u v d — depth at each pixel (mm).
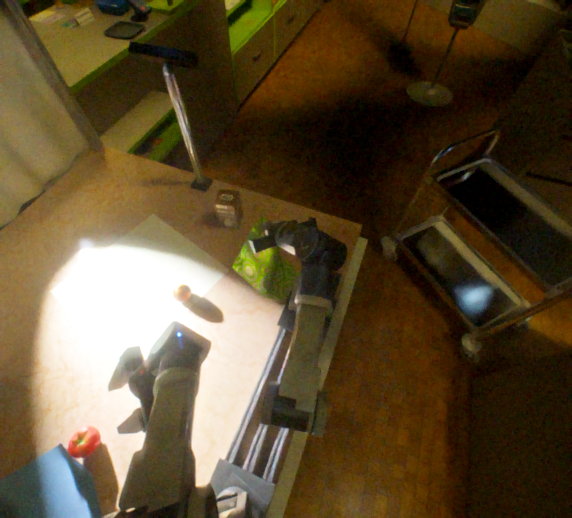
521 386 1201
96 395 698
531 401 1126
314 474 1350
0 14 796
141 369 483
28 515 582
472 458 1353
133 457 285
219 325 792
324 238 467
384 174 2402
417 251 1758
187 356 410
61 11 1692
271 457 622
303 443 655
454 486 1334
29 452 637
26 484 608
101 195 1034
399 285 1869
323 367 742
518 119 1944
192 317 803
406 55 3477
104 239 935
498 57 3483
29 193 1006
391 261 1935
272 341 772
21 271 870
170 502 243
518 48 3585
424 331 1713
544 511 934
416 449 1406
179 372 377
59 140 1054
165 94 1698
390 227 2114
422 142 2627
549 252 1185
